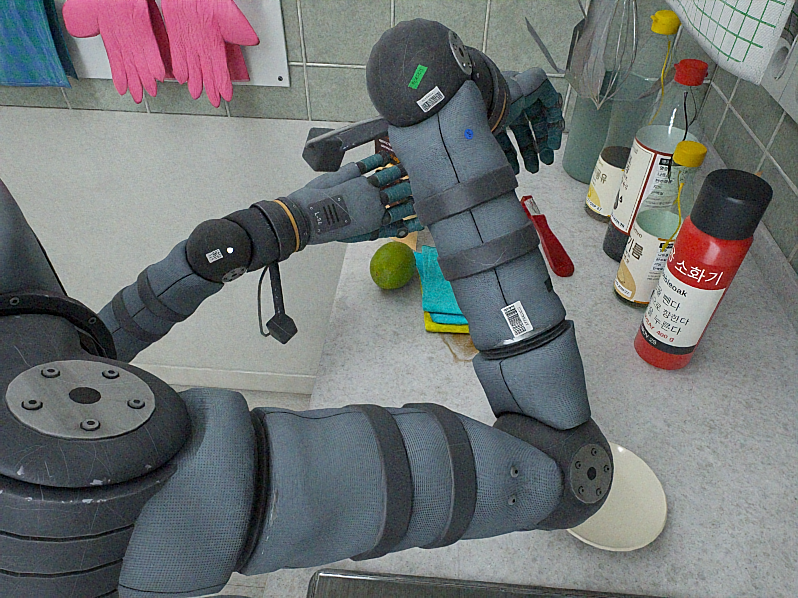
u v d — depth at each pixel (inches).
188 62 39.42
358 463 10.83
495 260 13.26
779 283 30.45
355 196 24.40
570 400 13.69
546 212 36.26
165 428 9.28
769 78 30.47
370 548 11.14
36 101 45.71
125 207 52.03
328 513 10.35
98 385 9.45
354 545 10.88
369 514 10.79
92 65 42.98
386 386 26.03
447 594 19.26
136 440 8.75
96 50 42.19
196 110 45.15
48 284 11.40
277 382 66.91
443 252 13.88
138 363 66.95
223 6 37.05
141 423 9.02
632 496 22.01
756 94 34.71
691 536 21.14
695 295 23.74
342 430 11.16
